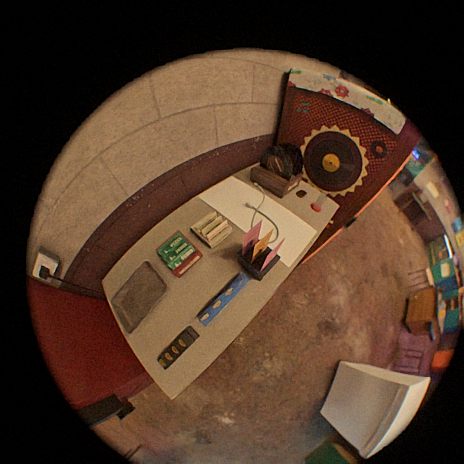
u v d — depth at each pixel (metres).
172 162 0.316
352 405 0.546
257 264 0.325
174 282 0.355
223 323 0.324
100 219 0.241
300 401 0.894
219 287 0.357
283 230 0.433
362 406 0.460
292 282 1.308
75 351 0.127
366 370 0.704
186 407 0.828
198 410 0.829
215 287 0.356
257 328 1.141
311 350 1.079
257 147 0.522
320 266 1.388
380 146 0.218
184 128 0.247
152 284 0.346
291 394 0.925
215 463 0.517
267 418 0.829
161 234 0.410
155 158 0.263
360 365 0.930
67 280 0.202
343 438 0.606
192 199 0.473
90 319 0.250
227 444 0.679
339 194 0.533
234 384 0.954
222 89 0.181
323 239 0.837
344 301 1.257
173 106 0.162
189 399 0.866
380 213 1.926
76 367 0.100
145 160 0.244
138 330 0.298
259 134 0.455
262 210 0.461
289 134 0.453
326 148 0.401
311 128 0.363
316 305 1.234
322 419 0.790
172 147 0.275
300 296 1.260
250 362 1.033
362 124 0.201
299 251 0.407
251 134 0.430
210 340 0.308
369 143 0.246
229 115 0.293
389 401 0.292
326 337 1.123
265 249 0.342
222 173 0.514
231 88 0.189
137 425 0.604
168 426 0.699
